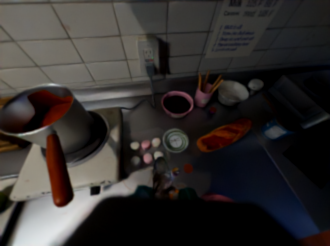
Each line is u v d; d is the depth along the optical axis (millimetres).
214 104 561
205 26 407
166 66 505
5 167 390
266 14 407
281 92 543
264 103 573
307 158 431
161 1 337
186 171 375
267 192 369
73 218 324
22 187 302
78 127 296
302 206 352
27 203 340
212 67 551
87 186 314
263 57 556
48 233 307
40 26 334
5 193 348
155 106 546
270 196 364
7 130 235
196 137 466
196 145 448
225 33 434
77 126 293
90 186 316
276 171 404
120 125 420
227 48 484
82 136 318
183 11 363
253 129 492
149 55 419
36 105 312
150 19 365
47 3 302
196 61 511
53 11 315
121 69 481
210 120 511
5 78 431
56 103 342
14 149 412
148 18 362
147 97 575
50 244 296
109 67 465
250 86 574
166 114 523
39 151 352
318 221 334
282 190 373
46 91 307
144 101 561
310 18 447
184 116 506
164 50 449
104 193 357
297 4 401
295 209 348
